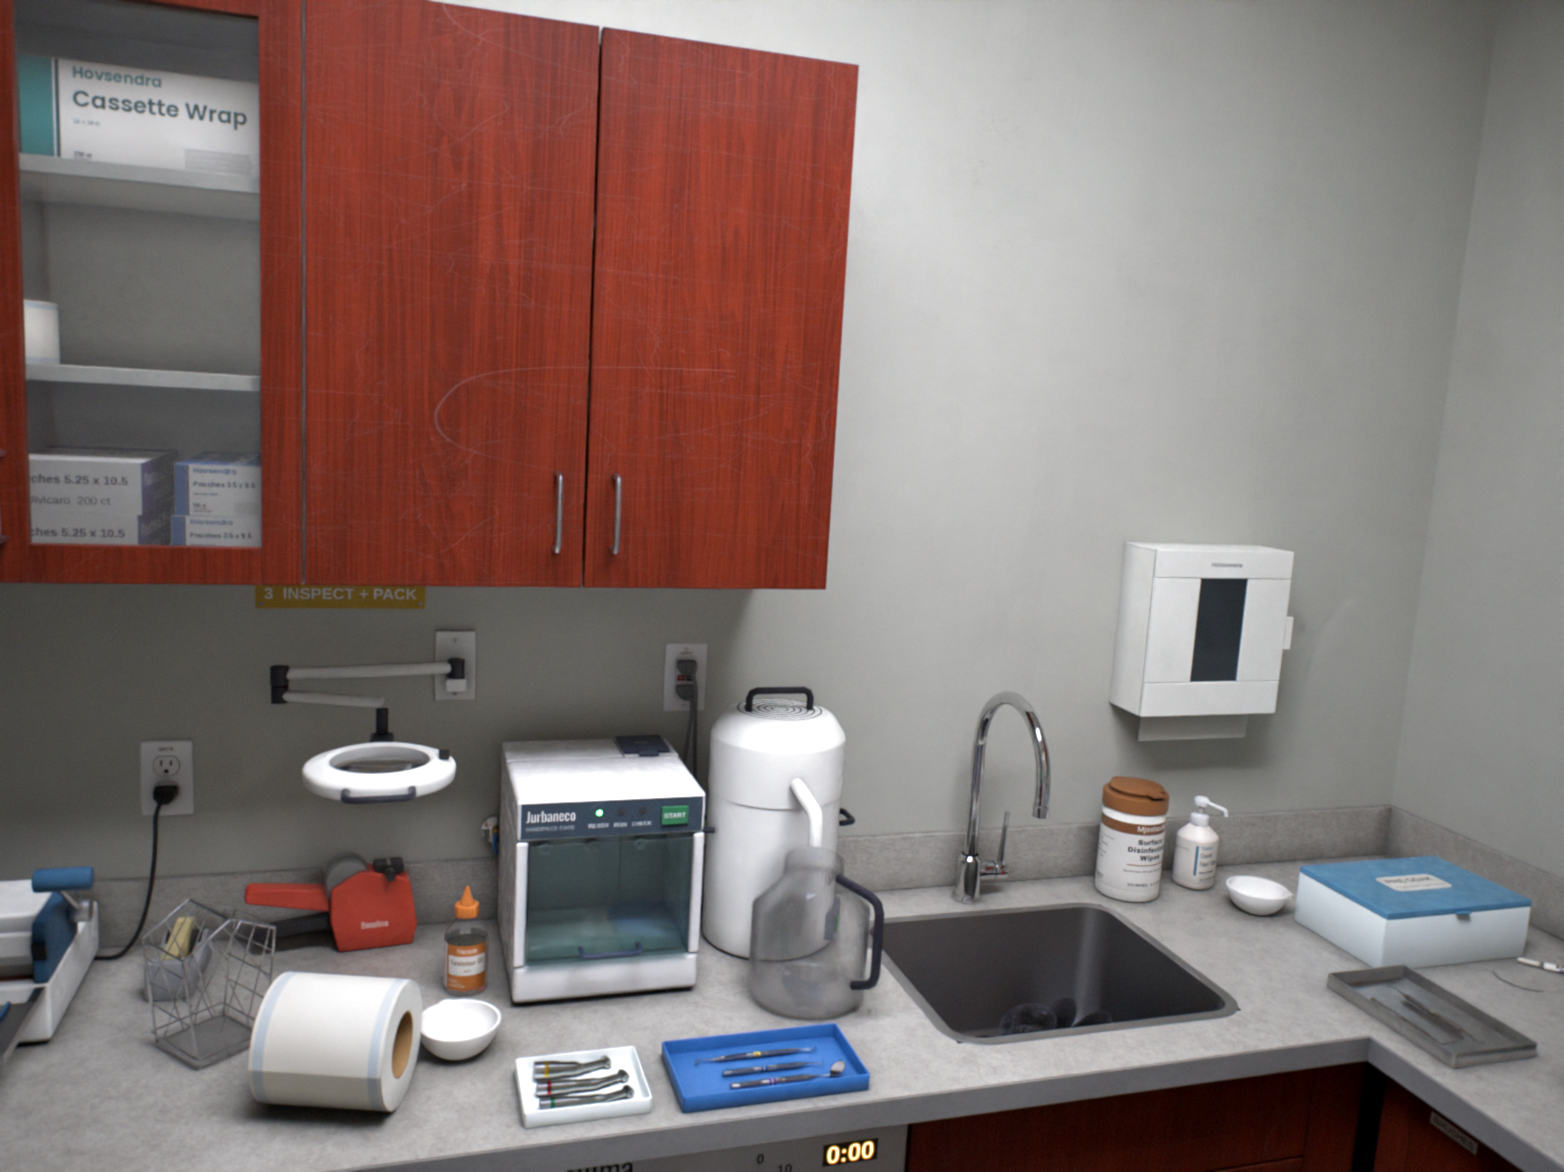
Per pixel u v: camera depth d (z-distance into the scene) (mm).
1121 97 2053
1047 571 2153
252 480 1464
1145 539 2204
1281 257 2197
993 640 2142
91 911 1590
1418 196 2266
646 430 1567
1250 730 2342
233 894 1804
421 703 1860
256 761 1801
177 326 1671
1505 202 2236
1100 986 2104
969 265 2018
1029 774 2208
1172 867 2315
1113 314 2113
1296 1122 1758
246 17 1369
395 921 1813
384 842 1877
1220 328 2182
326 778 1527
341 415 1454
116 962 1722
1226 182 2139
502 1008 1656
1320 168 2193
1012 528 2119
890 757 2117
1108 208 2078
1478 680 2281
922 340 2014
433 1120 1396
